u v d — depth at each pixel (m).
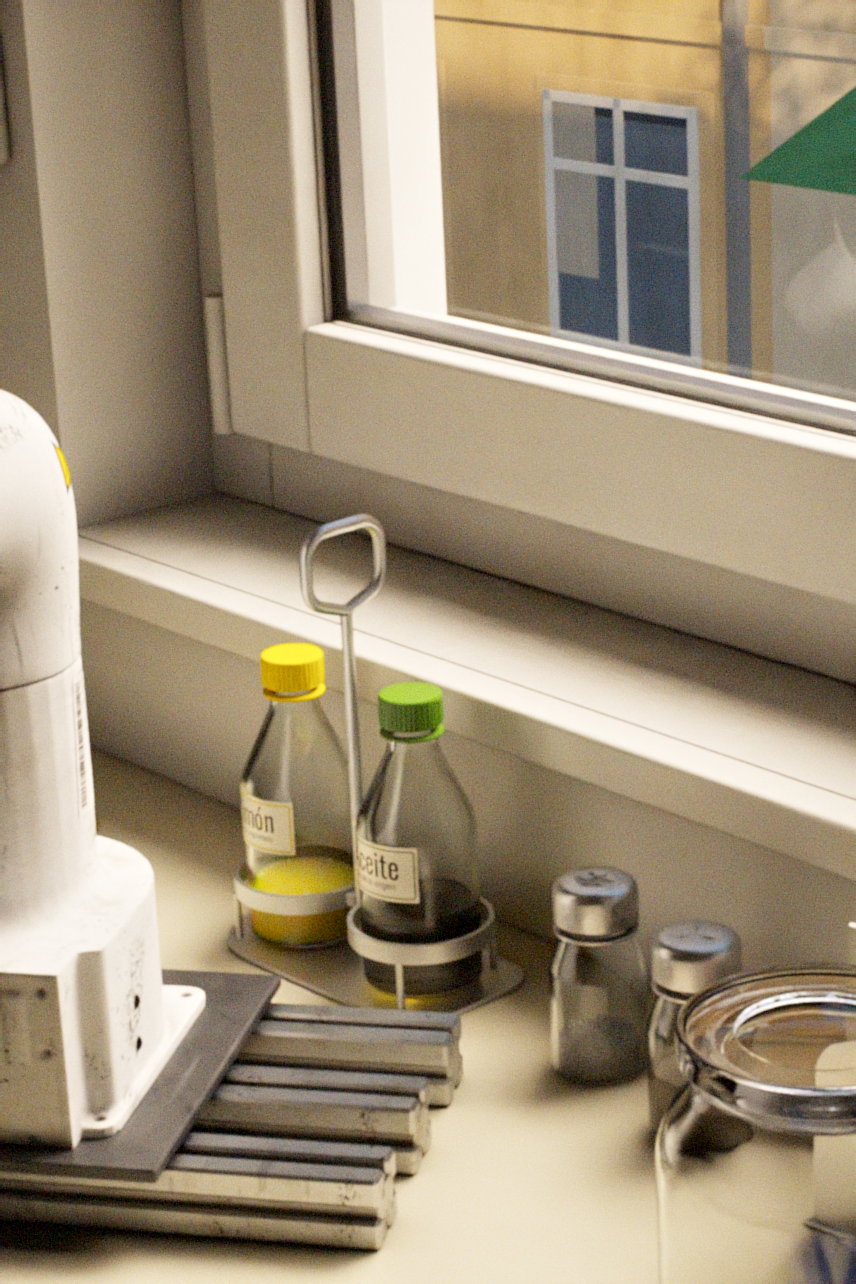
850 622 1.389
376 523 1.382
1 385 1.708
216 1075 1.252
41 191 1.632
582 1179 1.230
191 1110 1.223
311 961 1.431
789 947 1.324
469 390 1.524
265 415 1.661
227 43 1.606
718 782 1.296
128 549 1.653
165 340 1.707
